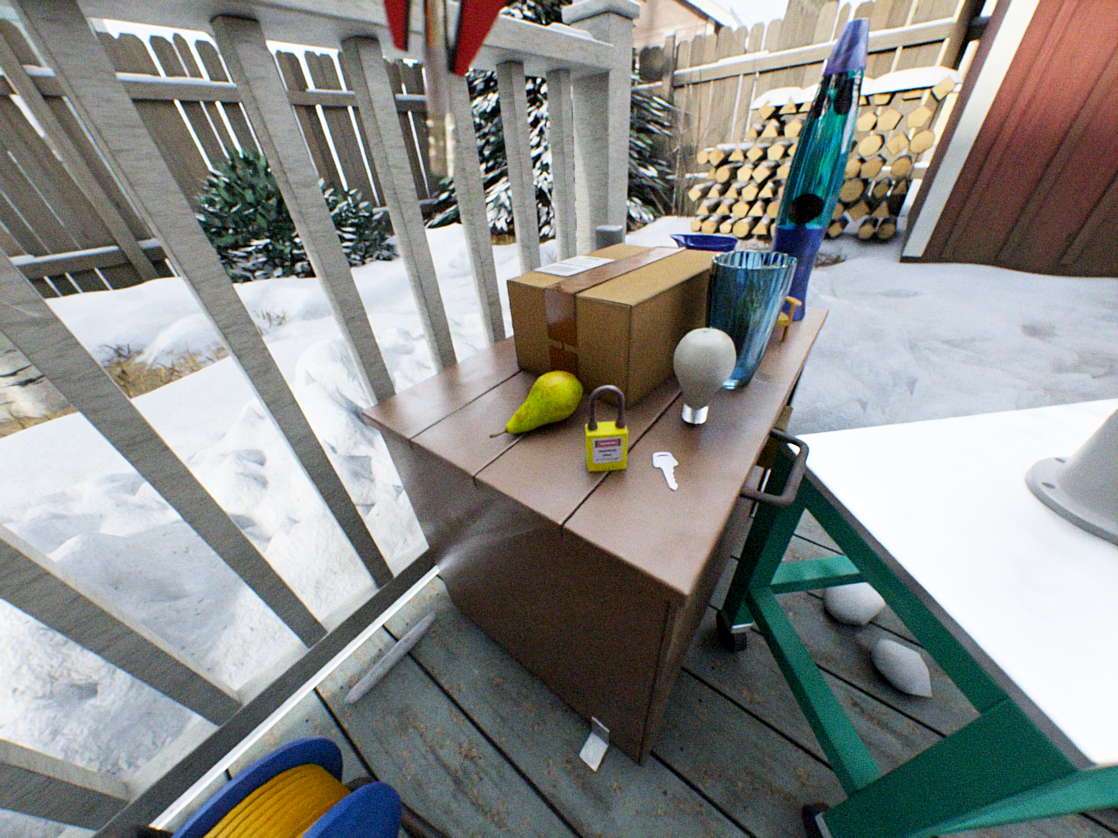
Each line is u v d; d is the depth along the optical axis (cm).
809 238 57.3
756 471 65.4
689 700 64.1
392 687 68.9
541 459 39.2
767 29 358.8
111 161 32.0
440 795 56.6
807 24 341.3
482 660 71.6
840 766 41.9
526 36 53.1
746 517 87.9
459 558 59.3
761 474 82.0
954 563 31.0
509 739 61.5
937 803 30.7
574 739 60.9
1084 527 32.6
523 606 52.0
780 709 62.3
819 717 44.7
